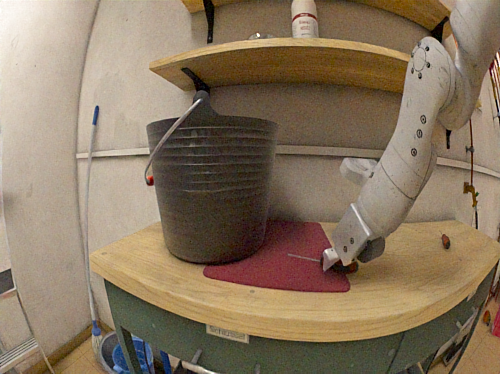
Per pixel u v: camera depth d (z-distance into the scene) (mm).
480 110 348
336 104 600
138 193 807
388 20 516
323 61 455
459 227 389
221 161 305
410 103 153
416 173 161
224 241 335
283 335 226
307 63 479
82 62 870
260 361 256
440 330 173
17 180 427
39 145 615
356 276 300
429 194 526
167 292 263
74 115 883
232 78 611
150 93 761
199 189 309
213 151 299
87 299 944
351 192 607
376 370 212
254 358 258
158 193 352
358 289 263
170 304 264
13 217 370
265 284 295
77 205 946
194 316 255
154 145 326
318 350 234
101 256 319
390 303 211
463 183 461
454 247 286
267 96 652
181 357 293
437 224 480
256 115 665
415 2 369
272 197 671
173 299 262
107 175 856
